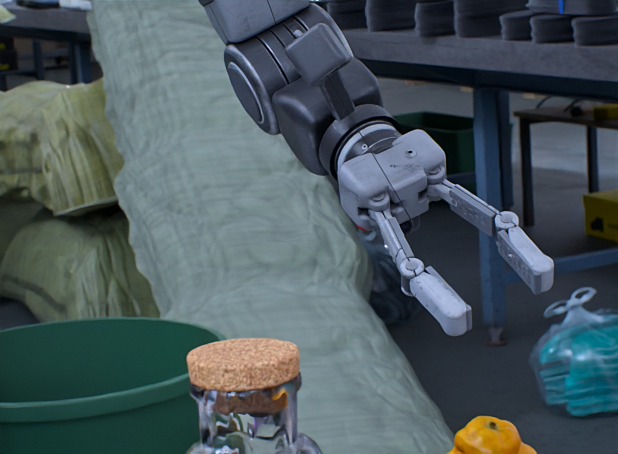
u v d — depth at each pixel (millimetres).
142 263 3333
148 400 2012
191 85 3724
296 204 3380
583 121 5017
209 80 3745
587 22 3136
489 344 3981
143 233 3372
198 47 3854
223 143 3545
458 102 8538
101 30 3989
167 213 3351
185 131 3597
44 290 4187
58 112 3973
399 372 2916
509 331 4106
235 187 3413
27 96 4379
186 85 3723
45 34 6377
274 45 951
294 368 685
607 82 3542
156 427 2033
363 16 3914
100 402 1984
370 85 925
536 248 855
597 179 5449
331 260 3253
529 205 5332
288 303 3066
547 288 853
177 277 3193
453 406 3543
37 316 4305
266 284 3143
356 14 3907
